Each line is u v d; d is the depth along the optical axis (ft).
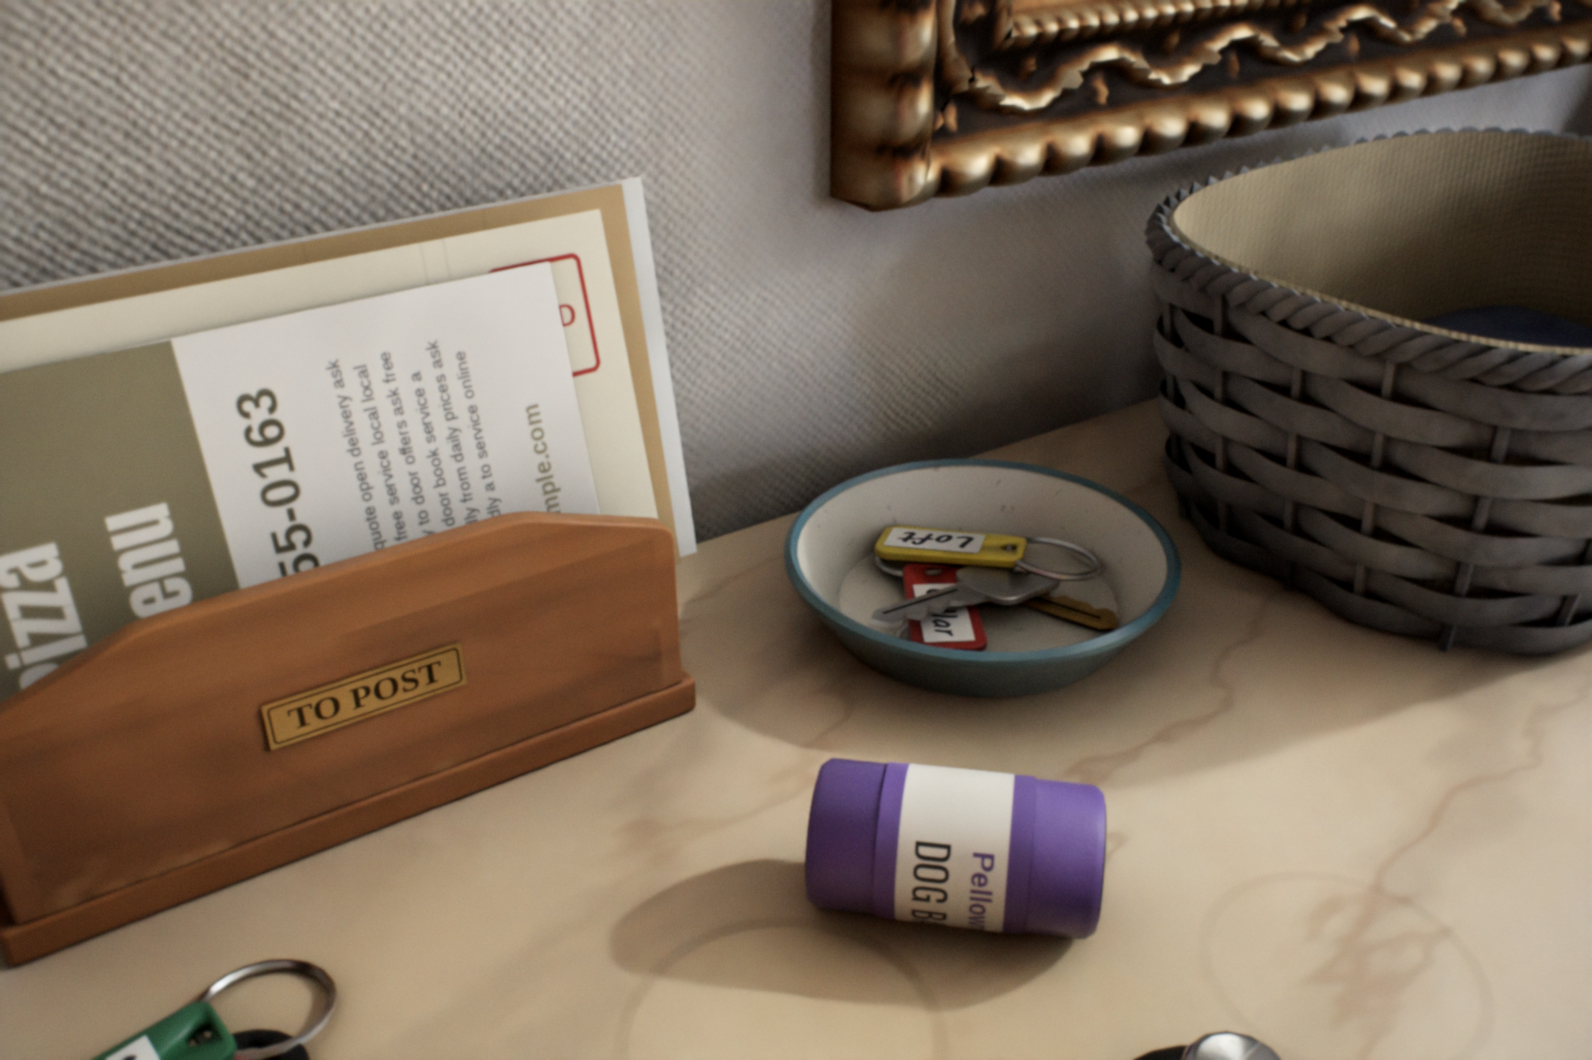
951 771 1.037
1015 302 1.715
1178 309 1.433
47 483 0.996
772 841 1.133
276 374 1.063
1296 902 1.070
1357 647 1.358
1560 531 1.234
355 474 1.105
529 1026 0.976
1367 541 1.314
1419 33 1.785
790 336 1.554
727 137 1.412
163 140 1.139
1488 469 1.205
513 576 1.116
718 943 1.040
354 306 1.083
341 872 1.108
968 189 1.464
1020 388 1.780
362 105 1.210
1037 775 1.200
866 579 1.441
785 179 1.468
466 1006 0.992
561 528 1.121
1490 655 1.344
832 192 1.501
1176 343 1.571
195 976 1.018
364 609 1.057
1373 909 1.063
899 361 1.654
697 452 1.550
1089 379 1.841
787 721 1.267
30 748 0.963
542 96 1.292
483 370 1.143
